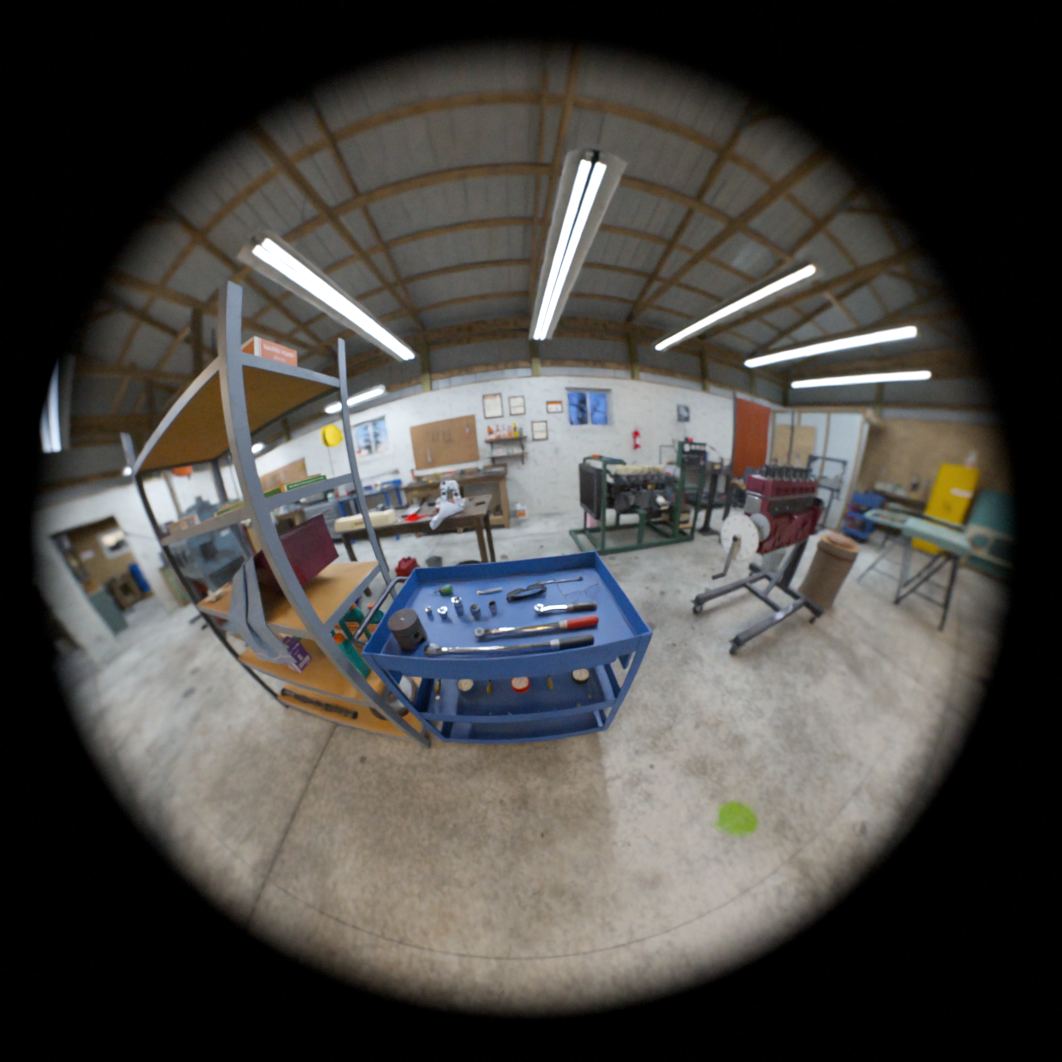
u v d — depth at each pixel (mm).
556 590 770
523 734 748
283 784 337
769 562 1552
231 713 507
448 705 659
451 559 2740
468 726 788
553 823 425
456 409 3334
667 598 1645
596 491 2252
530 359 3143
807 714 413
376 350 2751
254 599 418
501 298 2495
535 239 1387
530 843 356
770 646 883
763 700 617
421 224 1056
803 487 717
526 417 3459
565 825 412
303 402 549
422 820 411
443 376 3182
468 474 3500
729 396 3388
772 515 763
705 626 1258
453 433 3459
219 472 575
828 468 1868
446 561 2699
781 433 2709
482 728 781
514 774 642
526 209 1060
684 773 488
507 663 456
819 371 2000
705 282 1663
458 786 578
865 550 1164
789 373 2794
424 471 3681
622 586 1915
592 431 3573
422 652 533
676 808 368
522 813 473
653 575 1987
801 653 715
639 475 2429
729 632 1131
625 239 1346
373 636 506
